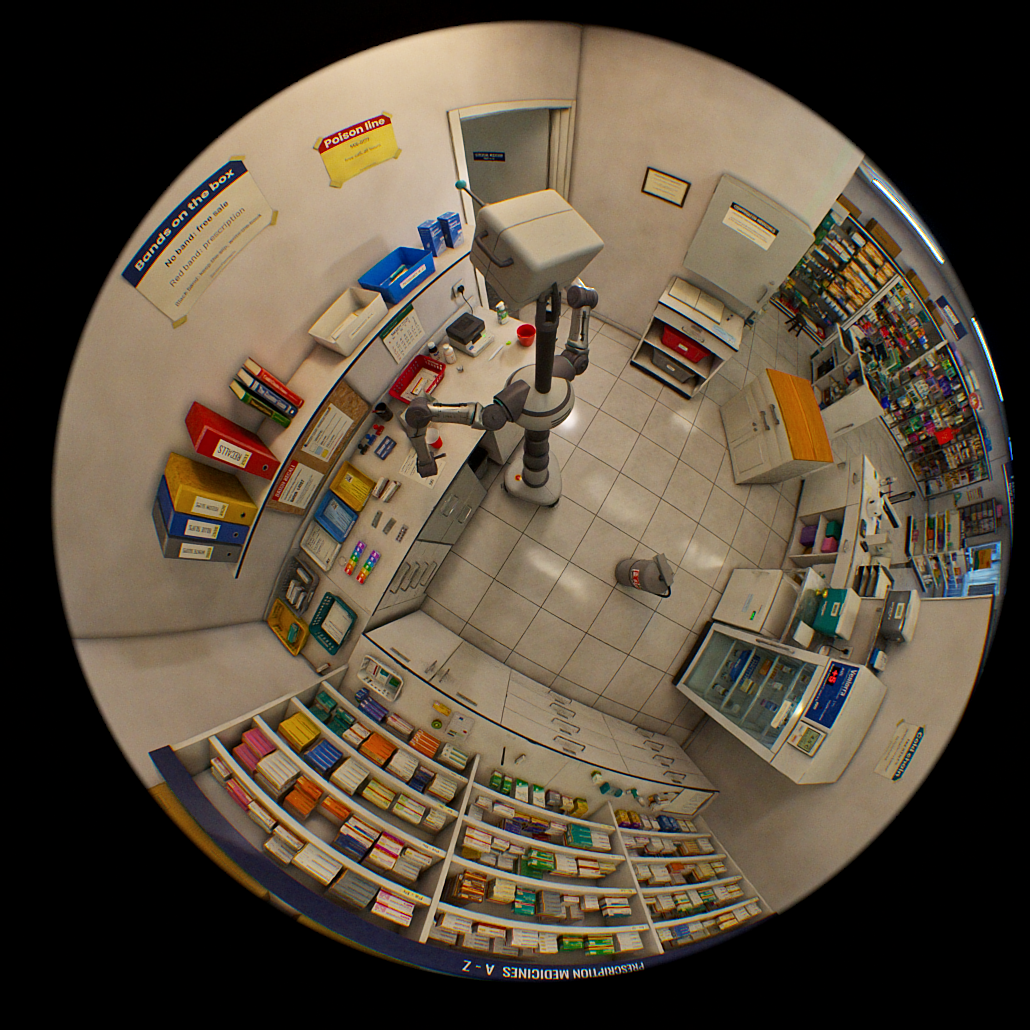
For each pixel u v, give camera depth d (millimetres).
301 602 1196
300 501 1165
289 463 997
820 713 625
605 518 2238
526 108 495
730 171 631
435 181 671
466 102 345
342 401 1127
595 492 2274
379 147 365
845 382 2009
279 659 1007
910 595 553
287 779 375
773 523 2224
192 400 436
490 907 282
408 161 500
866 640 848
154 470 361
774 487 2289
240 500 642
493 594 2134
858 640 916
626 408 2409
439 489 1356
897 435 2336
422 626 1742
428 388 1369
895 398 2110
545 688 1853
